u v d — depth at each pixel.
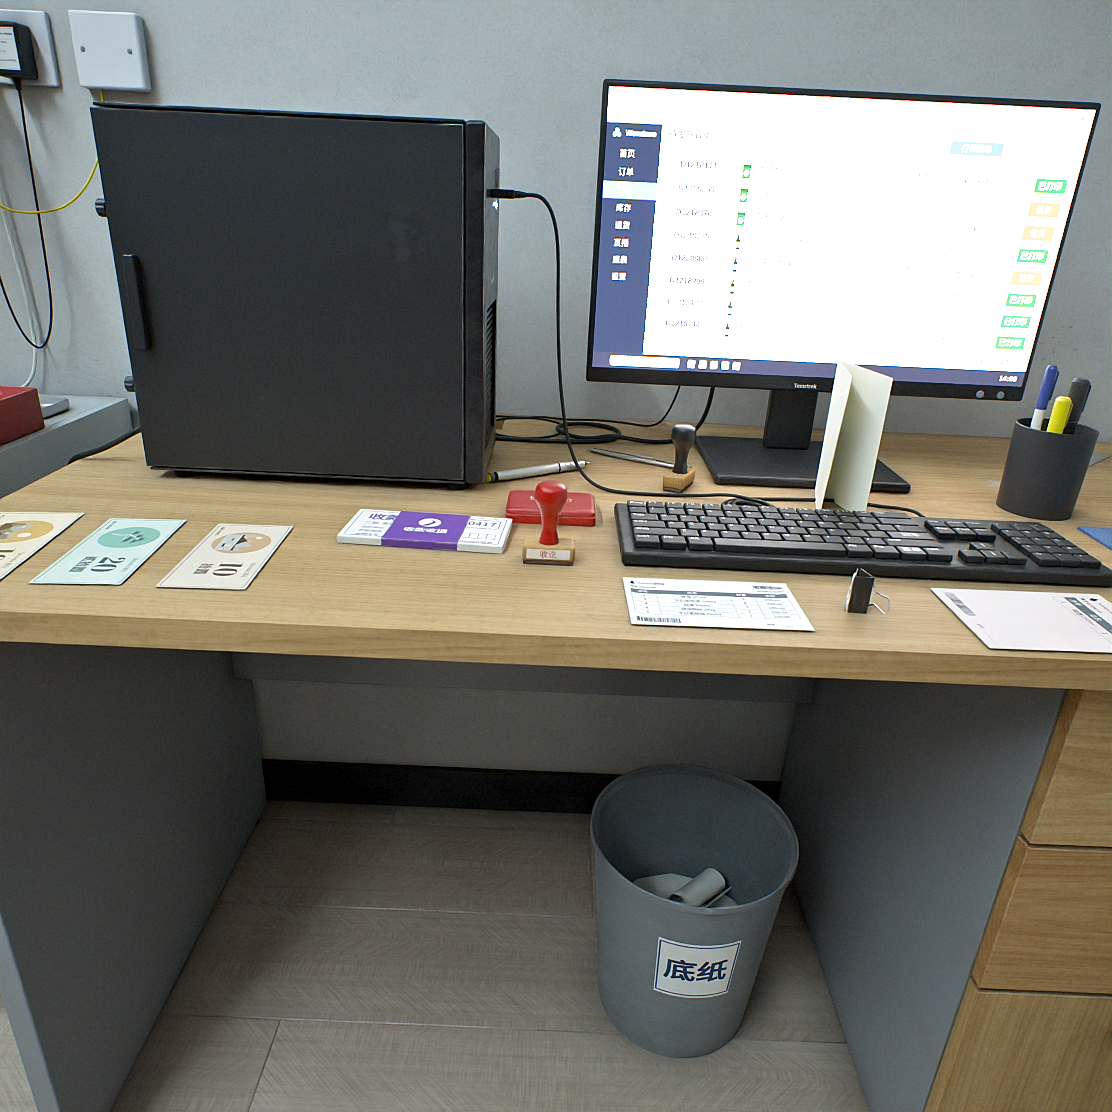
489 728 1.466
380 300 0.807
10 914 0.781
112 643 0.605
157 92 1.078
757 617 0.639
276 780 1.503
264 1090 1.028
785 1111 1.033
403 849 1.423
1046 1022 0.809
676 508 0.810
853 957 1.100
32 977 0.820
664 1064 1.083
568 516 0.805
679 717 1.452
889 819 1.007
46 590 0.629
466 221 0.780
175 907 1.138
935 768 0.895
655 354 0.987
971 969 0.806
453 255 0.790
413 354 0.827
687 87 0.877
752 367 0.992
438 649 0.603
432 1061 1.073
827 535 0.759
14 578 0.646
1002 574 0.718
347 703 1.449
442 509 0.836
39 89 1.078
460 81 1.069
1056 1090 0.848
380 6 1.037
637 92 0.879
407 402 0.847
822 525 0.780
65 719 0.856
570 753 1.485
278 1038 1.093
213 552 0.709
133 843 1.012
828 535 0.760
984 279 0.949
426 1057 1.078
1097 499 0.967
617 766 1.495
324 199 0.772
